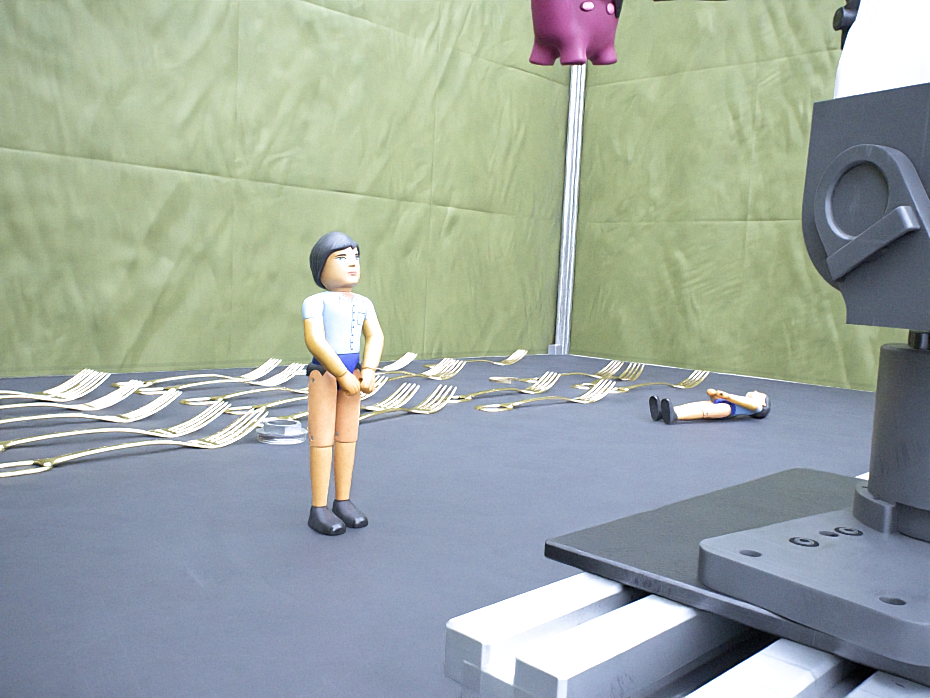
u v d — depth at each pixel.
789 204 1.277
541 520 0.465
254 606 0.327
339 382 0.417
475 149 1.381
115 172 0.967
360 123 1.206
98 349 0.973
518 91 1.437
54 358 0.944
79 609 0.316
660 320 1.439
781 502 0.341
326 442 0.424
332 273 0.419
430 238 1.328
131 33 0.966
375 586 0.354
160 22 0.989
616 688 0.211
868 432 0.830
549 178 1.519
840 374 1.227
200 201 1.045
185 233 1.034
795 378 1.276
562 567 0.389
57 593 0.330
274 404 0.790
